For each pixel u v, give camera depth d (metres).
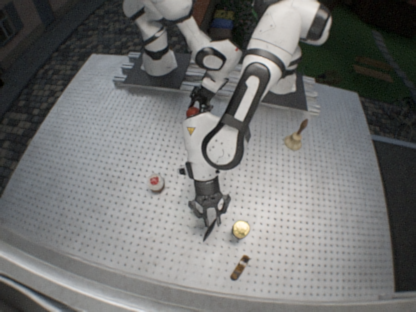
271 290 0.643
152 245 0.719
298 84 1.101
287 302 0.149
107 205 0.788
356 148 0.950
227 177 0.864
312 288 0.640
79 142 0.934
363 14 10.238
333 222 0.765
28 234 0.704
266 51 0.471
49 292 0.144
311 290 0.636
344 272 0.662
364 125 1.030
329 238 0.732
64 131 0.965
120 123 0.994
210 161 0.510
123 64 1.166
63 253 0.164
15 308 0.454
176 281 0.658
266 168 0.888
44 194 0.796
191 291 0.154
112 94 1.095
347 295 0.617
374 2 9.354
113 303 0.146
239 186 0.845
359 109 1.091
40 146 0.918
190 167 0.622
